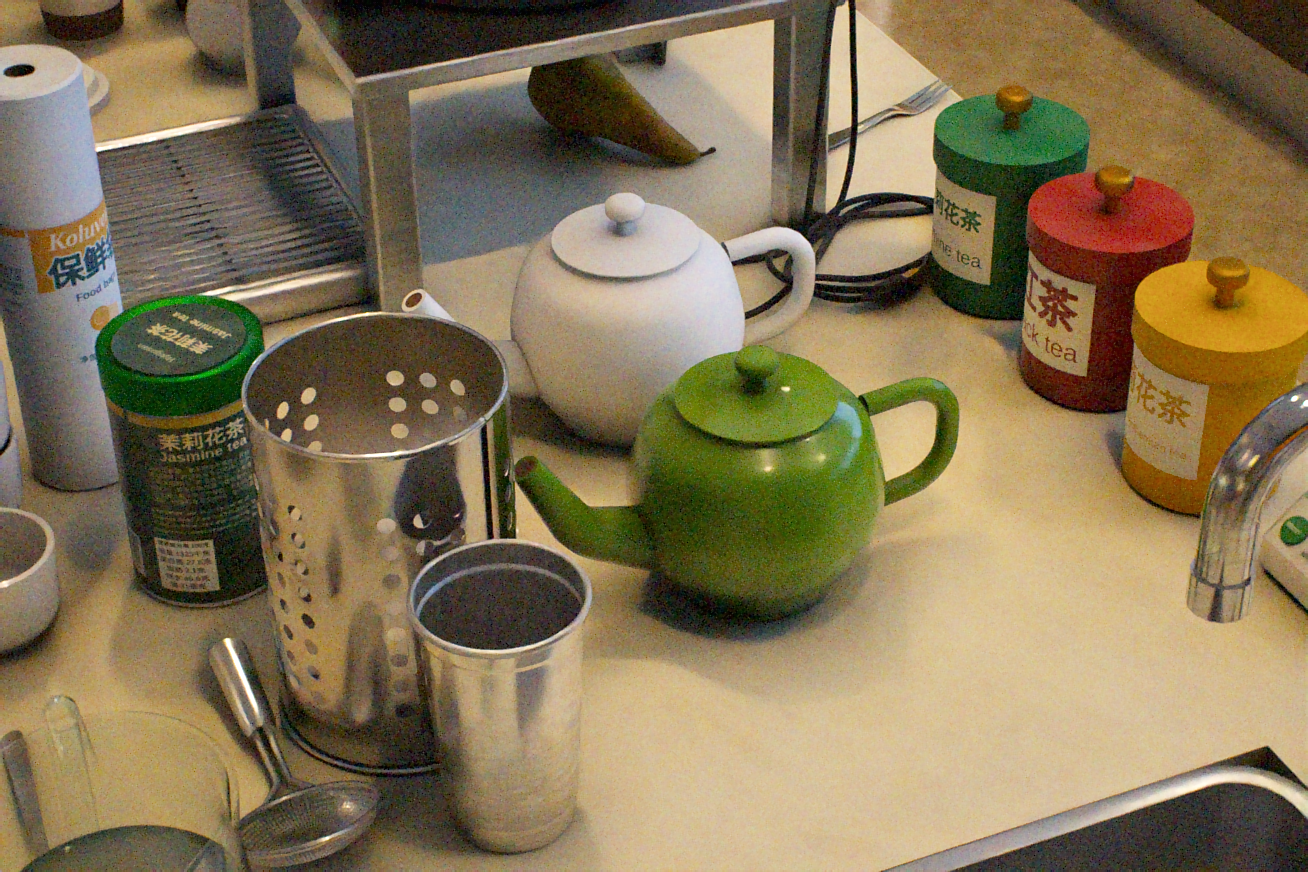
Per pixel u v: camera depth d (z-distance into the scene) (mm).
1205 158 3514
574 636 1017
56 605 1197
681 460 1159
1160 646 1190
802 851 1074
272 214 1519
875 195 1553
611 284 1282
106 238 1251
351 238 1489
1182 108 3648
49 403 1277
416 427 1151
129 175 1564
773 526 1151
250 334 1179
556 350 1292
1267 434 872
